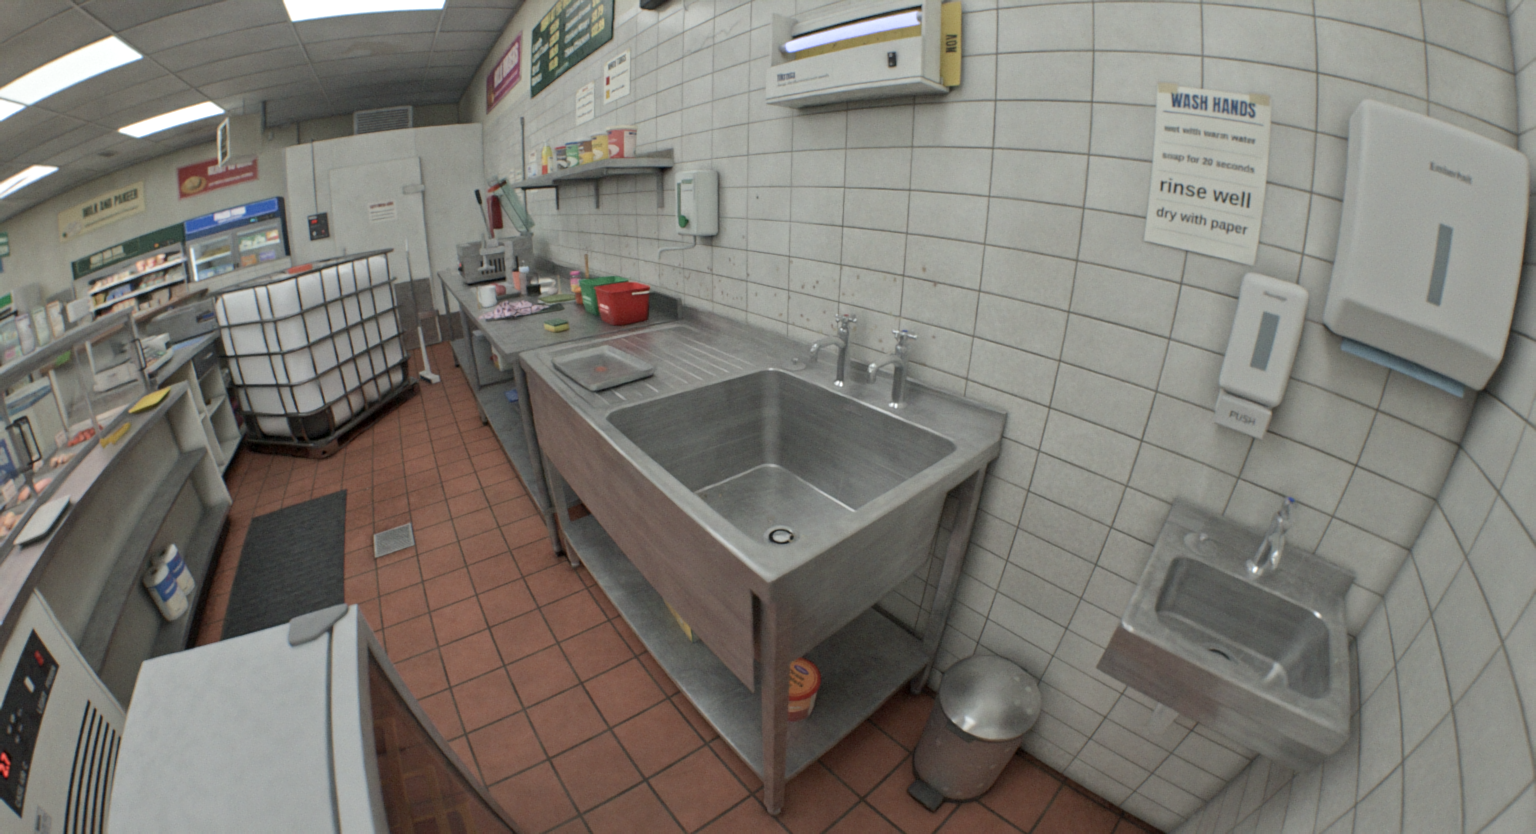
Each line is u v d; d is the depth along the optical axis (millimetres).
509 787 1001
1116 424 847
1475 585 218
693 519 771
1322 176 457
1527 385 182
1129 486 848
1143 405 798
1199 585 676
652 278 2074
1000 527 1103
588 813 979
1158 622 565
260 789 261
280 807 256
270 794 262
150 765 189
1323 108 417
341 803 295
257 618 1254
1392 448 445
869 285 1228
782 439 1476
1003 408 1032
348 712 399
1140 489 831
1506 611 145
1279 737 386
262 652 425
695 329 1806
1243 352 576
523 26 2881
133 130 1807
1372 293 381
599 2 1900
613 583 1547
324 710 389
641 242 2079
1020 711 934
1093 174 759
